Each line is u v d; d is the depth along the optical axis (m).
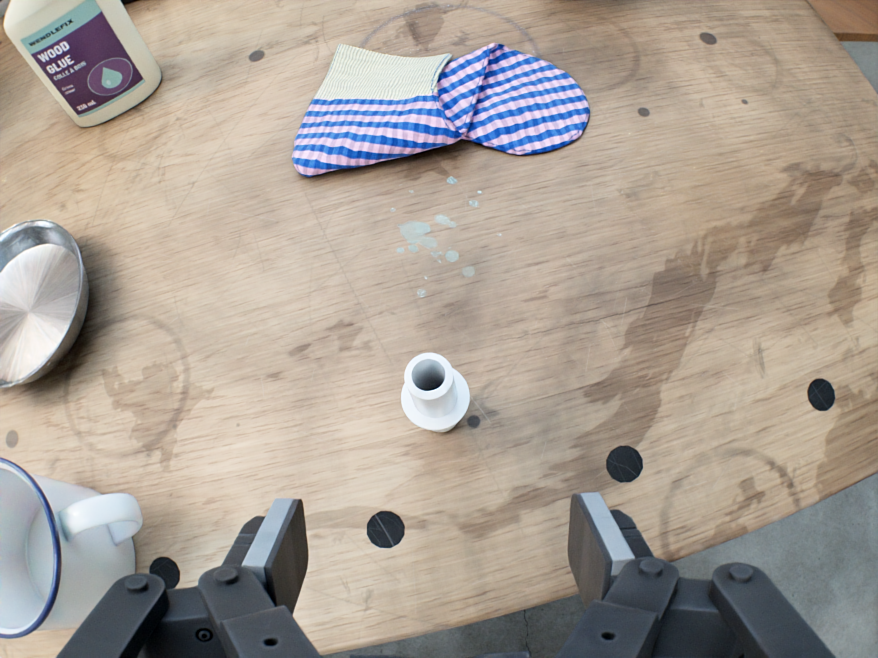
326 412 0.323
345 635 0.284
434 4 0.418
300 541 0.159
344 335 0.336
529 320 0.332
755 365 0.315
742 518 0.289
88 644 0.093
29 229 0.347
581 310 0.332
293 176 0.374
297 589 0.151
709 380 0.314
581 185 0.358
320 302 0.344
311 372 0.331
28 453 0.325
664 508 0.294
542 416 0.315
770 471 0.295
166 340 0.343
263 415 0.324
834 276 0.329
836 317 0.320
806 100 0.374
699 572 1.088
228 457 0.318
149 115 0.403
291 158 0.379
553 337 0.328
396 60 0.393
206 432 0.323
